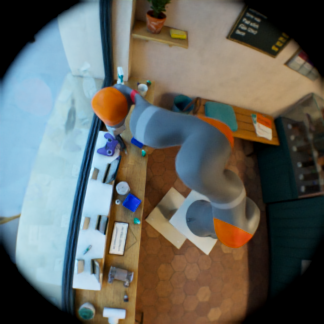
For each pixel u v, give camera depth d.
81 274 0.708
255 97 1.559
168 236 1.523
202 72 1.338
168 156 1.815
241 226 0.567
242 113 1.662
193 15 0.900
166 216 1.582
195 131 0.450
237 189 0.498
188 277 1.444
